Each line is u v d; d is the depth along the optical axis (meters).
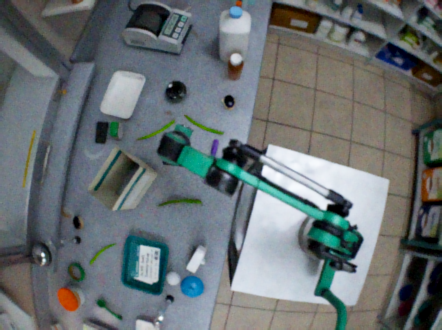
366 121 1.766
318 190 0.411
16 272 0.578
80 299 0.715
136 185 0.683
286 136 1.747
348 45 1.688
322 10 1.409
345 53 1.809
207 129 0.821
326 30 1.591
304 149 1.738
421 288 1.187
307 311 1.603
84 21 0.760
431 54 1.401
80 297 0.721
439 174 1.366
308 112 1.768
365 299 1.606
